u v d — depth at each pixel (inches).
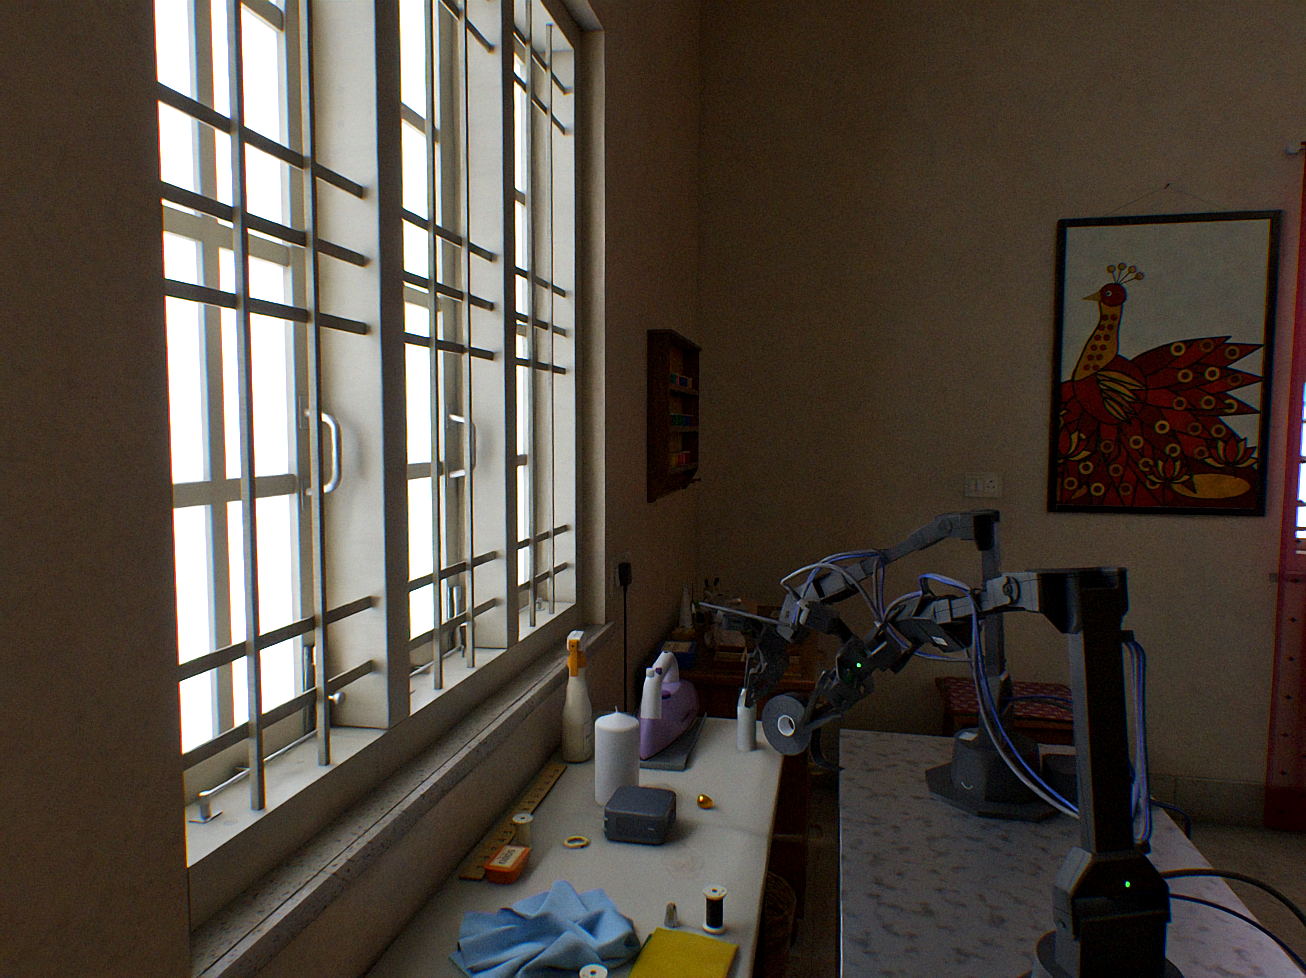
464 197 52.73
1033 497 119.04
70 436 22.72
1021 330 117.85
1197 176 112.18
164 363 25.86
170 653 26.31
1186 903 41.50
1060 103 114.89
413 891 42.19
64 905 22.80
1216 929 39.35
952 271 119.14
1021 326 117.82
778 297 124.22
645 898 42.71
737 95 123.41
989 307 118.49
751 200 124.04
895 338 121.31
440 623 50.16
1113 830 31.12
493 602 59.07
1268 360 110.95
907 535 122.85
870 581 124.36
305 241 37.33
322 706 38.75
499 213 57.36
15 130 21.04
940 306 119.78
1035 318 117.38
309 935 33.70
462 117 52.40
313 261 37.32
